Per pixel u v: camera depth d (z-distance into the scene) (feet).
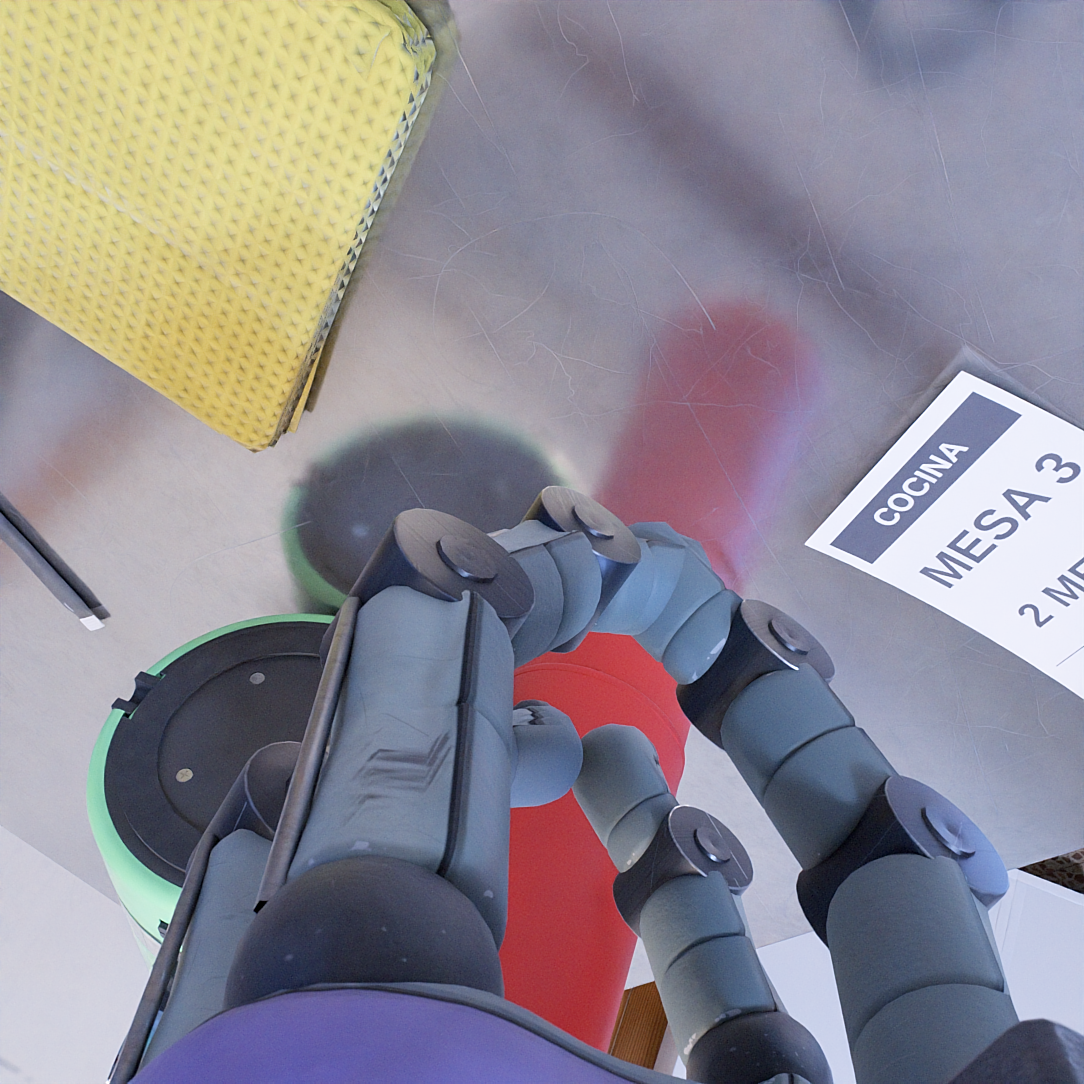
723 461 1.148
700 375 1.091
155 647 1.810
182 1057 0.214
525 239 1.064
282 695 1.446
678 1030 0.505
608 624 0.506
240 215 1.099
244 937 0.254
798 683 0.482
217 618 1.687
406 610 0.361
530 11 0.922
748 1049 0.472
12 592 1.865
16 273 1.272
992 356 0.968
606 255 1.043
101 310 1.260
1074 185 0.855
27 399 1.509
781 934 1.680
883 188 0.910
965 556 1.109
